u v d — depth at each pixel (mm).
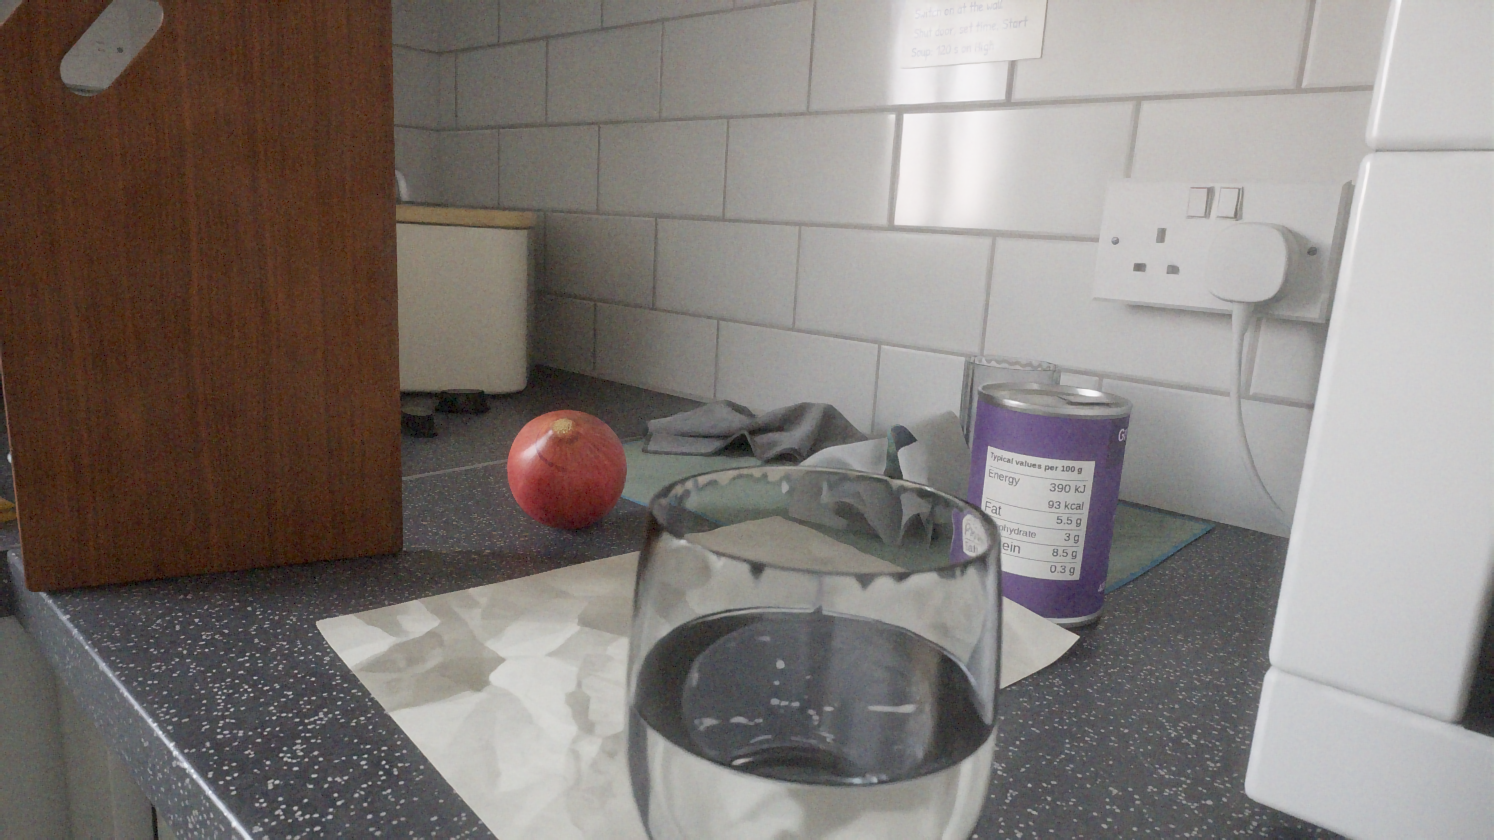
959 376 782
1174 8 638
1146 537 609
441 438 770
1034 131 714
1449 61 244
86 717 502
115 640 395
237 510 465
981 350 766
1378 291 260
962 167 758
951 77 755
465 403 873
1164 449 677
